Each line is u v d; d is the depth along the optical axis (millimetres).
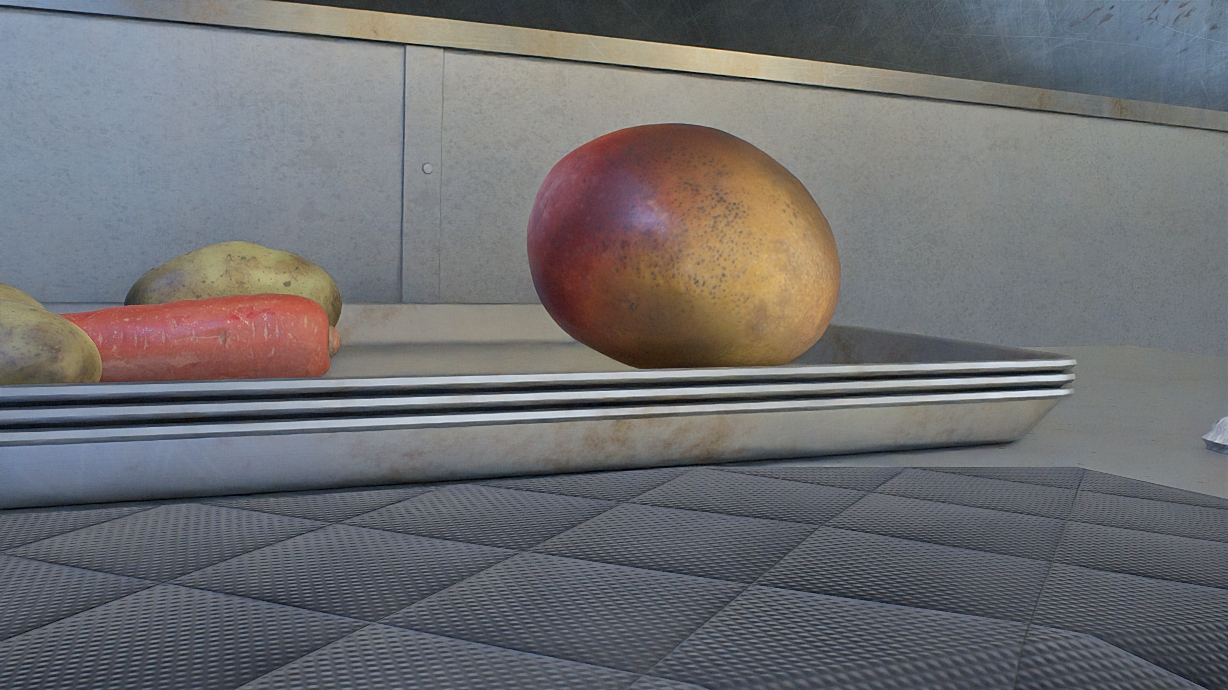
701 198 480
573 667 121
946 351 514
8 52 775
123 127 812
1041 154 1191
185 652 125
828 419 399
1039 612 140
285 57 855
